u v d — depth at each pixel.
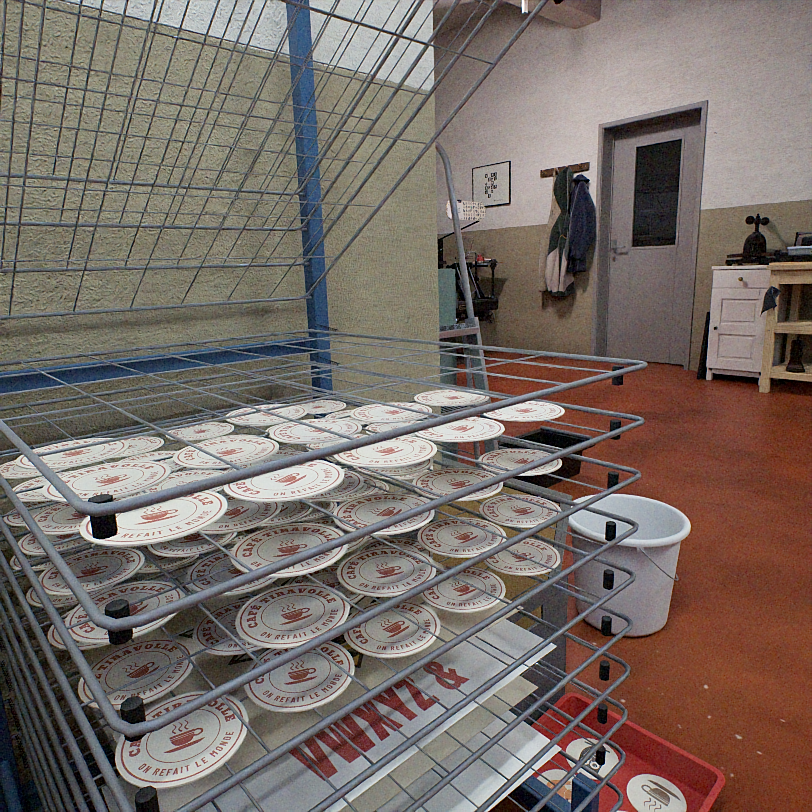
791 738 1.134
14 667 0.727
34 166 0.850
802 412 3.498
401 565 0.574
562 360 5.677
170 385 1.024
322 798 0.531
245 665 0.622
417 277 1.371
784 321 4.367
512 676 0.680
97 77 0.887
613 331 5.613
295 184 1.130
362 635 0.565
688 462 2.699
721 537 1.961
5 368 0.860
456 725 0.690
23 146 0.838
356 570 0.567
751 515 2.122
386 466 0.495
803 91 4.071
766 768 1.069
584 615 0.591
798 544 1.896
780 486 2.381
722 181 4.539
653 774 1.060
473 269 6.537
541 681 1.162
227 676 0.606
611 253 5.497
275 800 0.530
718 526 2.043
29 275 0.864
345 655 0.537
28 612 0.517
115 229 0.932
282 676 0.512
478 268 6.482
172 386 1.027
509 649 0.729
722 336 4.392
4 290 0.847
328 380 1.129
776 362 4.376
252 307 1.106
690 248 4.968
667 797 1.012
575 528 1.445
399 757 0.573
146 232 0.963
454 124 6.394
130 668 0.529
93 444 0.387
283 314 1.151
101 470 0.508
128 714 0.320
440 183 6.686
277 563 0.339
